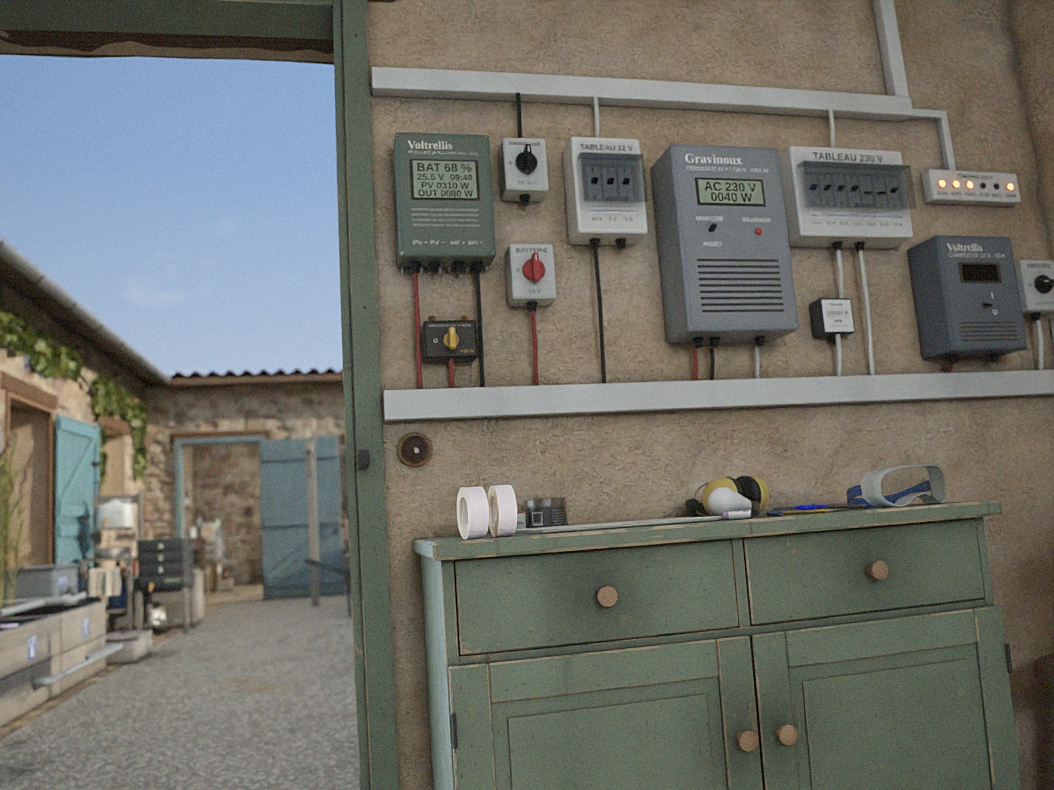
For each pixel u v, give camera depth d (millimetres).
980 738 1417
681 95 1919
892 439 1962
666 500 1812
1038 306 2005
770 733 1333
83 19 1791
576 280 1844
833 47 2096
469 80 1815
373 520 1660
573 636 1309
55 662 4580
